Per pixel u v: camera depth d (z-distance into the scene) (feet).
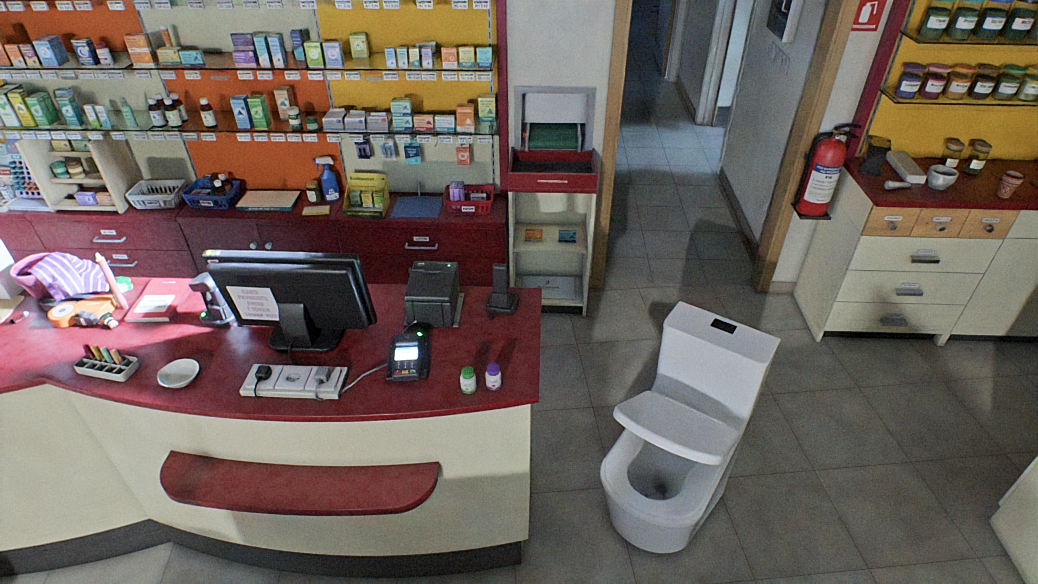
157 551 7.948
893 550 7.848
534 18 9.173
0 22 9.651
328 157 10.505
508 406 5.640
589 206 10.507
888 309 10.311
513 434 6.077
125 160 10.724
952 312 10.273
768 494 8.522
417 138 9.558
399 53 8.870
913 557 7.770
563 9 9.071
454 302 6.440
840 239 10.134
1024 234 9.280
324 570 7.584
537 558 7.834
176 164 11.066
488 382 5.654
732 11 16.423
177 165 11.078
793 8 10.943
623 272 12.630
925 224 9.275
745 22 16.430
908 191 9.214
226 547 7.615
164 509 7.257
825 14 9.288
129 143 10.856
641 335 11.122
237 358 6.073
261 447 6.001
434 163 10.770
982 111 9.552
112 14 9.487
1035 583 7.325
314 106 10.242
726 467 7.808
